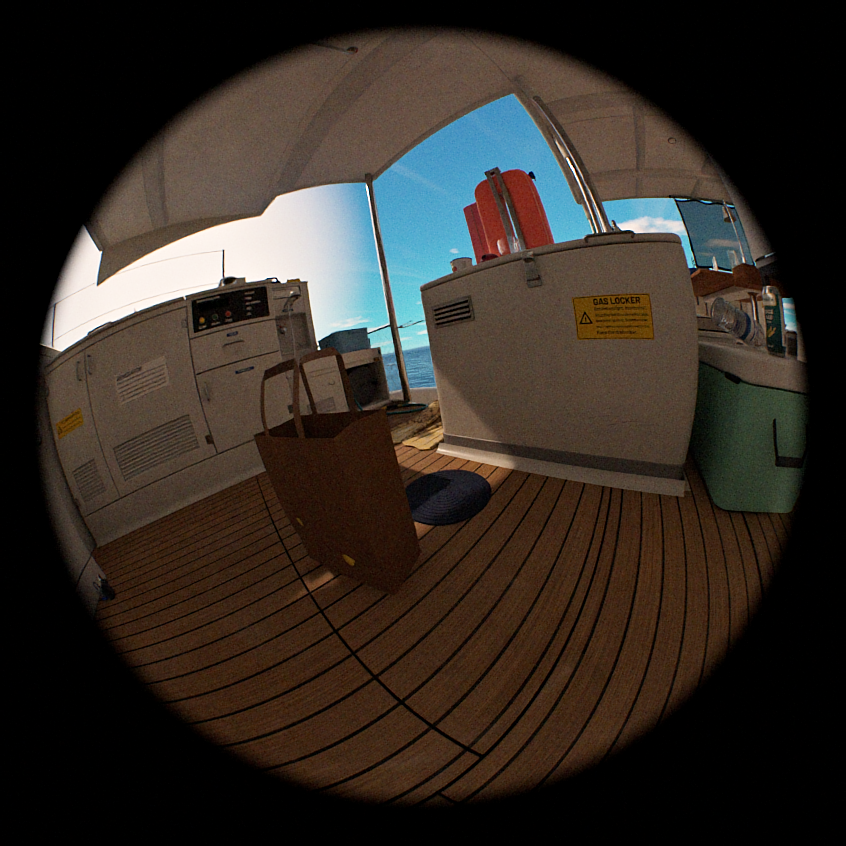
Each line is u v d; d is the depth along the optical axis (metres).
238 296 0.815
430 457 0.873
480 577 0.350
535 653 0.185
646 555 0.247
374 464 0.342
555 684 0.127
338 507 0.299
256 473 0.958
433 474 0.742
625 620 0.165
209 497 0.747
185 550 0.404
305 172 0.984
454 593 0.328
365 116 0.589
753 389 0.113
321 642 0.240
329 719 0.107
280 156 0.711
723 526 0.161
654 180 0.637
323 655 0.216
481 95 0.432
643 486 0.405
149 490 0.535
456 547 0.436
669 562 0.202
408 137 0.859
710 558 0.138
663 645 0.085
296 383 0.279
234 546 0.463
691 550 0.186
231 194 0.826
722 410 0.227
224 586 0.320
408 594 0.340
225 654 0.160
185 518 0.573
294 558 0.440
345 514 0.298
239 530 0.536
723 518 0.175
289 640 0.233
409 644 0.242
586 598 0.240
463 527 0.490
